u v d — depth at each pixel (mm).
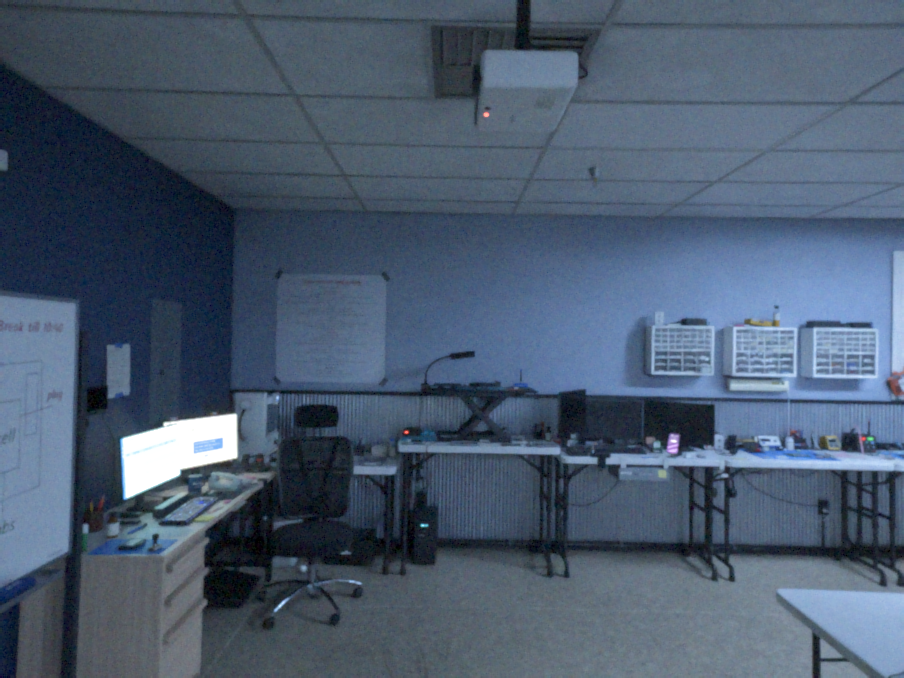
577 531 4800
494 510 4800
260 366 4810
